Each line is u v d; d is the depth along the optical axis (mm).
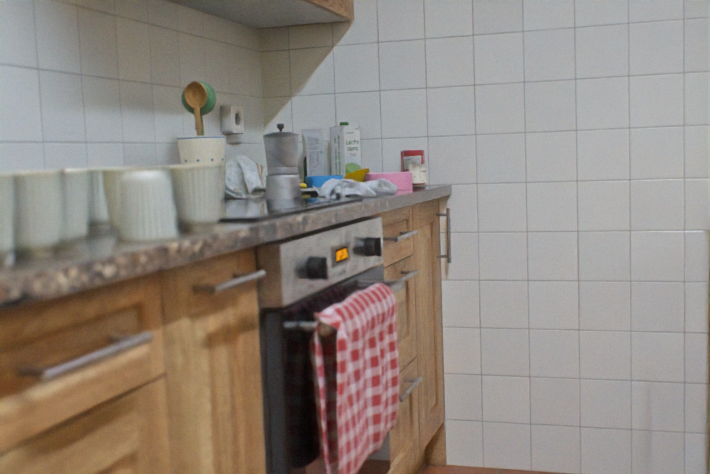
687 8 2476
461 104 2696
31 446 890
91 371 993
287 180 2119
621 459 2658
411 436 2410
